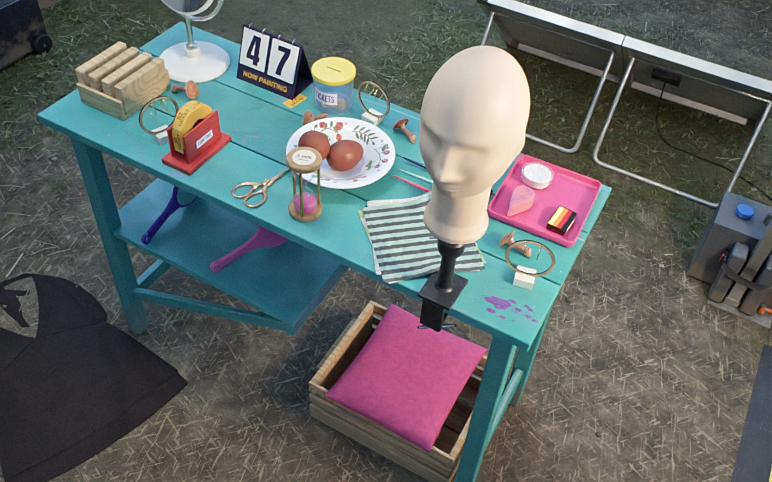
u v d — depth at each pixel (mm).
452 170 979
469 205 1075
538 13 2503
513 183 1466
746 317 2227
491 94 928
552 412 1969
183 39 1753
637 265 2353
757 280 2142
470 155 965
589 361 2088
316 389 1815
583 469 1862
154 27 3137
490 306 1251
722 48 3282
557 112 2880
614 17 3418
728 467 1891
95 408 1896
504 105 937
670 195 2592
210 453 1834
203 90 1621
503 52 969
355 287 2224
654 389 2037
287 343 2071
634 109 2905
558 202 1435
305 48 3096
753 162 2744
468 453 1573
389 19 3294
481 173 984
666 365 2095
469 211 1084
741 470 1883
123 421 1873
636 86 3005
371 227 1357
